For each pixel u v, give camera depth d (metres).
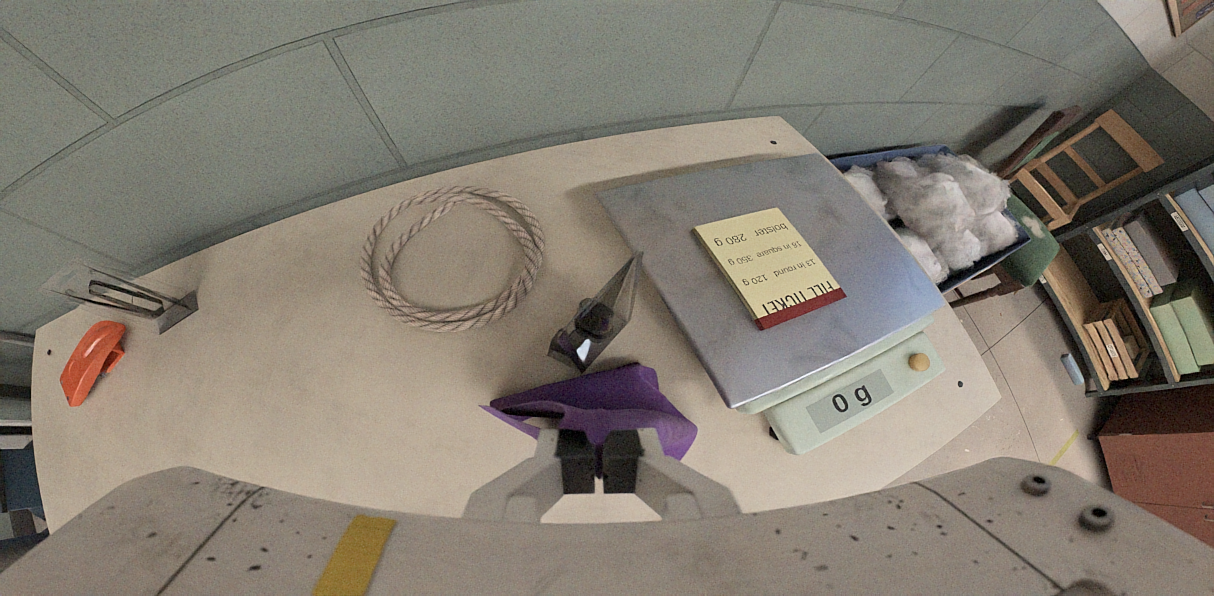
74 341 0.251
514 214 0.367
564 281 0.339
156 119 0.173
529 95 0.337
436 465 0.261
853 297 0.302
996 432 1.028
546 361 0.307
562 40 0.277
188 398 0.254
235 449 0.241
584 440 0.093
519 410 0.213
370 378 0.287
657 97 0.397
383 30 0.207
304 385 0.278
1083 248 1.256
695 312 0.286
